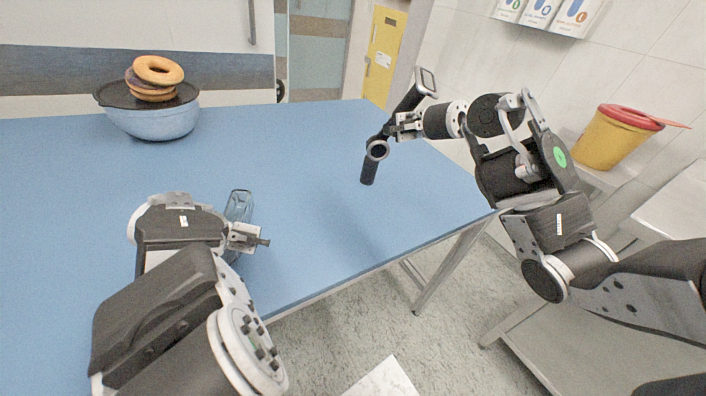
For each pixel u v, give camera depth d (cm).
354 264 52.7
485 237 169.4
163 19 87.2
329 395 98.2
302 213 61.2
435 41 159.2
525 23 116.4
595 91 108.5
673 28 88.2
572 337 85.7
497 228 160.9
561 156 29.4
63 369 33.2
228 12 94.8
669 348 66.4
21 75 78.9
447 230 65.0
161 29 88.5
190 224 22.2
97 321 15.4
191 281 15.9
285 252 52.2
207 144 76.4
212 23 94.5
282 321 115.7
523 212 32.5
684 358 64.5
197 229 21.6
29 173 56.9
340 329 117.2
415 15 150.8
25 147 62.9
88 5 77.1
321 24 231.3
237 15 96.7
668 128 94.1
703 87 85.8
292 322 116.1
